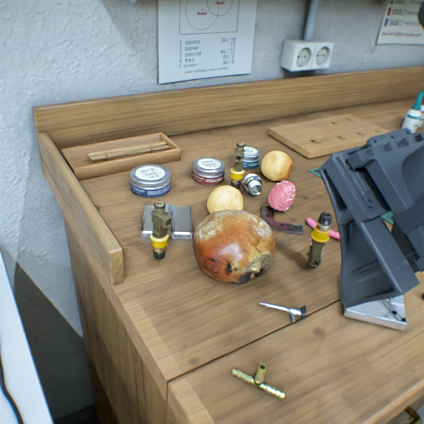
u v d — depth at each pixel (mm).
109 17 648
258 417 341
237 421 337
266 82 856
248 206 614
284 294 465
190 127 817
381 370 388
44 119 656
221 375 373
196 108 800
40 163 720
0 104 632
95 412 1208
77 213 526
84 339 959
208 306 442
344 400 359
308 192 662
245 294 461
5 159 683
